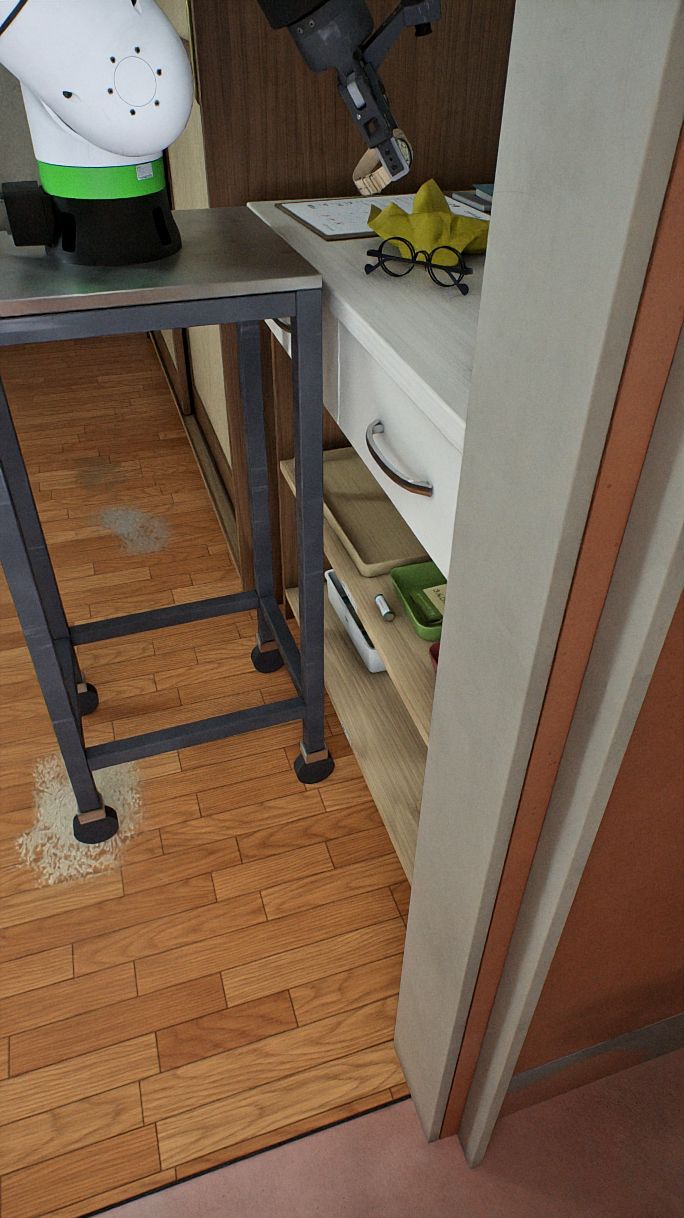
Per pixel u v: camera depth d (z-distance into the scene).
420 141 1.315
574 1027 0.897
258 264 0.895
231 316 0.868
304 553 1.096
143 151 0.704
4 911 1.217
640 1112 1.019
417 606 1.164
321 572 1.126
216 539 2.022
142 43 0.640
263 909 1.227
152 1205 0.933
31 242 0.880
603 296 0.350
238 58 1.167
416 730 1.406
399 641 1.118
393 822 1.252
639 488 0.412
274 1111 1.011
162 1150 0.976
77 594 1.834
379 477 0.910
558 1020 0.867
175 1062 1.054
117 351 2.997
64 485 2.217
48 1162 0.964
